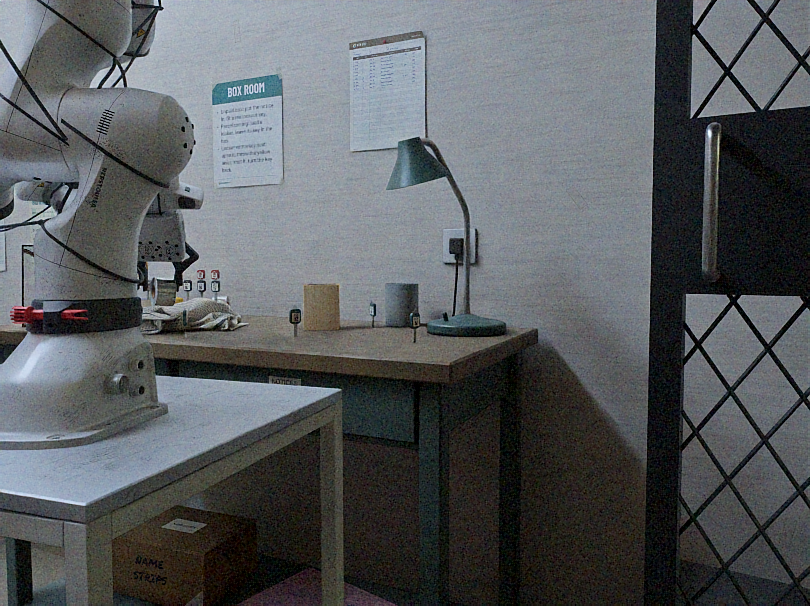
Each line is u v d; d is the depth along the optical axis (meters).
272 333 1.349
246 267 1.828
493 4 1.469
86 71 0.762
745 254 0.628
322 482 0.901
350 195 1.664
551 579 1.483
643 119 1.342
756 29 0.627
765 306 1.262
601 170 1.385
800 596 1.125
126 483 0.524
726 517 1.313
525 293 1.473
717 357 1.304
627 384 1.385
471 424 1.550
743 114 0.623
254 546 1.655
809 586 1.255
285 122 1.742
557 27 1.409
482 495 1.548
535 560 1.498
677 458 0.670
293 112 1.728
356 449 1.699
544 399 1.467
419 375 0.984
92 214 0.708
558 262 1.436
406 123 1.579
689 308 1.323
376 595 1.567
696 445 1.331
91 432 0.648
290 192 1.747
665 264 0.665
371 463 1.681
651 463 0.683
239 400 0.835
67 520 0.489
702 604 1.099
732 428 1.299
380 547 1.683
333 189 1.686
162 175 0.738
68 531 0.487
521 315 1.480
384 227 1.625
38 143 0.701
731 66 0.640
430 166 1.218
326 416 0.865
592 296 1.407
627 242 1.369
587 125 1.392
